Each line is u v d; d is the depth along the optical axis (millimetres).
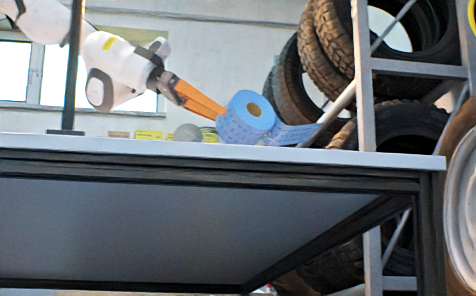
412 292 2130
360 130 2138
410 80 2302
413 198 1188
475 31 1983
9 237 1825
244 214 1523
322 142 2979
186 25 4421
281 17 4563
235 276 2603
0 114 4045
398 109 2228
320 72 2520
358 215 1468
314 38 2511
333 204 1426
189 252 2046
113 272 2511
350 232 1524
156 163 1099
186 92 1494
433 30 2616
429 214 1163
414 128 2241
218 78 4361
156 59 1556
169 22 4405
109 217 1562
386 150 2446
